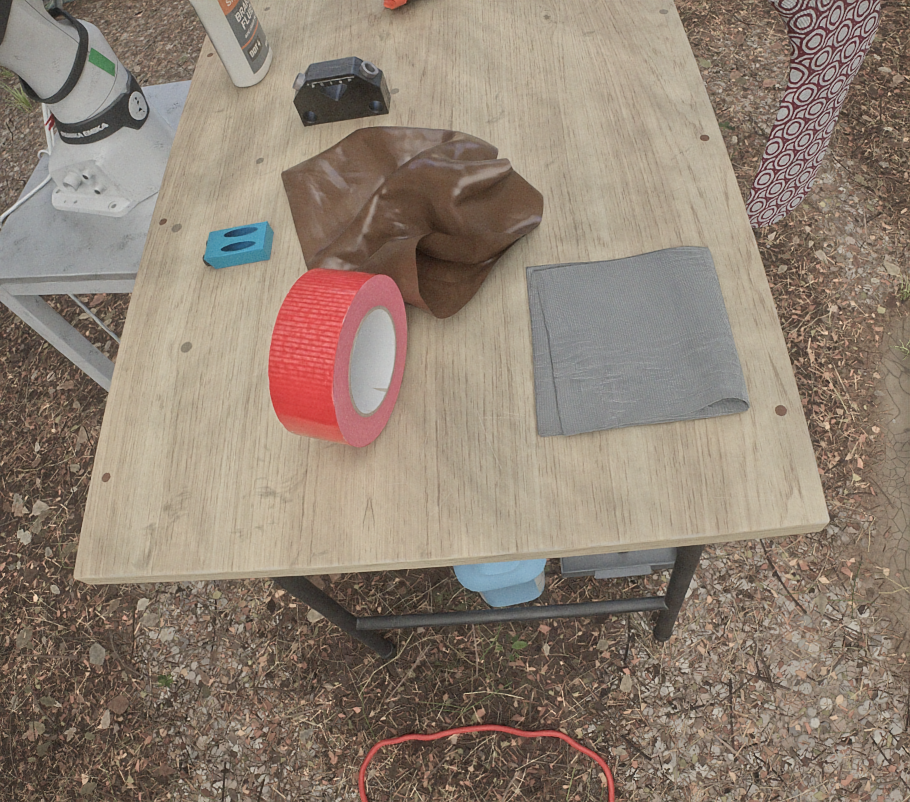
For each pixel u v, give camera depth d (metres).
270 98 0.798
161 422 0.619
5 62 0.714
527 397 0.565
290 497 0.563
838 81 0.593
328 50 0.821
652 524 0.503
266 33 0.865
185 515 0.573
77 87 0.790
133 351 0.662
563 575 1.298
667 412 0.531
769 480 0.501
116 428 0.626
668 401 0.534
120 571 0.561
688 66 0.703
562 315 0.583
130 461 0.607
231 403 0.614
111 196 0.945
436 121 0.726
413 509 0.541
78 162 0.889
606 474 0.526
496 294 0.614
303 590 0.919
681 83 0.693
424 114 0.734
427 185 0.597
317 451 0.577
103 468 0.609
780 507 0.491
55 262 0.926
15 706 1.381
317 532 0.546
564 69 0.730
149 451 0.608
